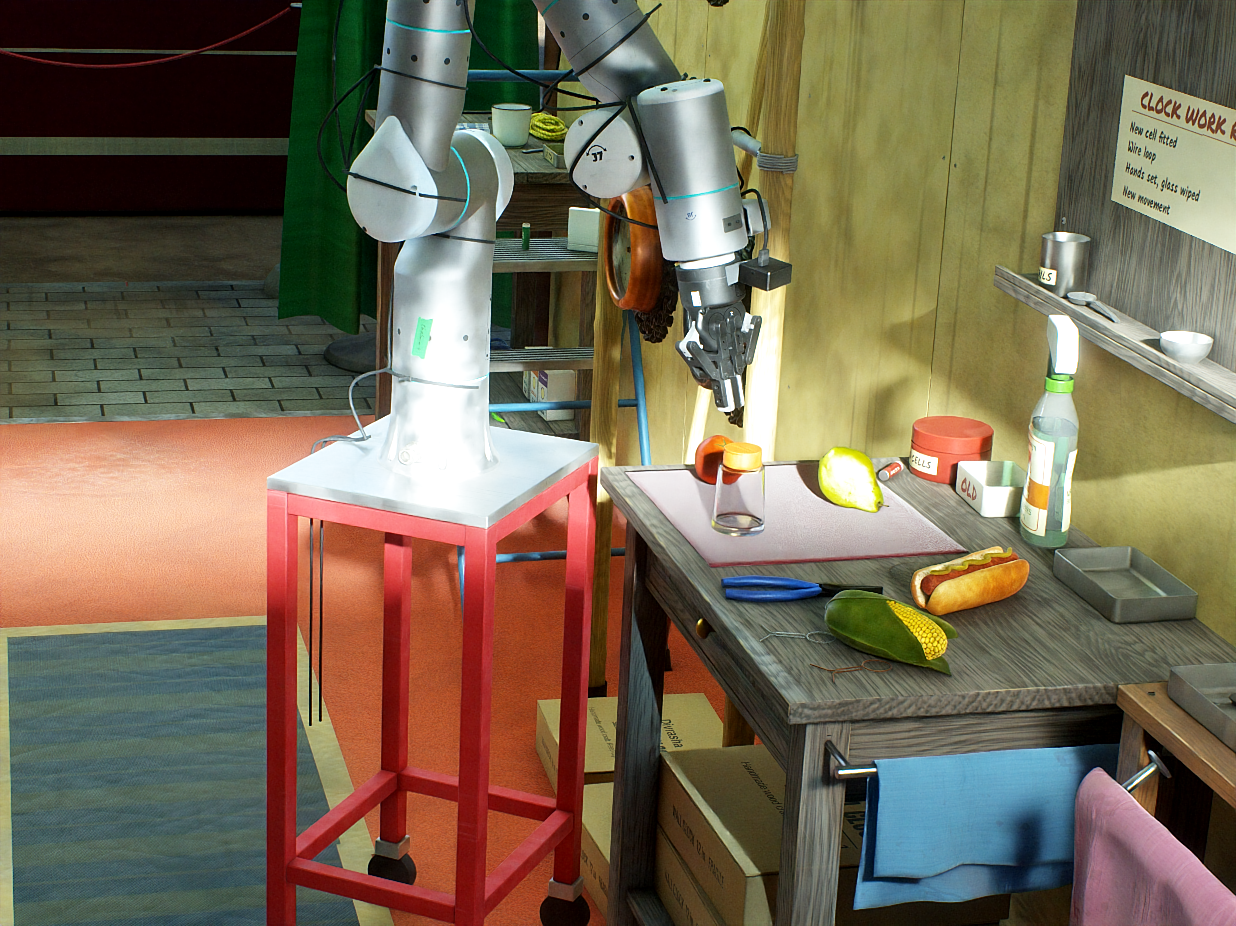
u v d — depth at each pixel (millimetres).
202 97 7877
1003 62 3097
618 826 3023
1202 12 2552
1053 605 2526
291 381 6053
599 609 3922
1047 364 2728
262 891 3402
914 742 2336
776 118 2897
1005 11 3085
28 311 6635
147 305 6767
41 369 6055
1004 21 3089
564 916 3295
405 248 2915
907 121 3434
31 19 7662
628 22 2690
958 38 3240
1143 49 2687
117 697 4052
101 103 7800
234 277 7159
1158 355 2520
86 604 4472
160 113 7858
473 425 2945
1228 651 2418
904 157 3450
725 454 2681
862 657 2355
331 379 6090
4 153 7771
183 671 4176
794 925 2348
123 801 3664
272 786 3025
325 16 5732
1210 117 2542
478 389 2938
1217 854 2605
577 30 2690
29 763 3781
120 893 3377
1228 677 2097
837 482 2780
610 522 3886
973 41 3190
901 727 2326
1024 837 2284
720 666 2608
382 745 3335
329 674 4196
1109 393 2827
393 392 2954
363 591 4607
